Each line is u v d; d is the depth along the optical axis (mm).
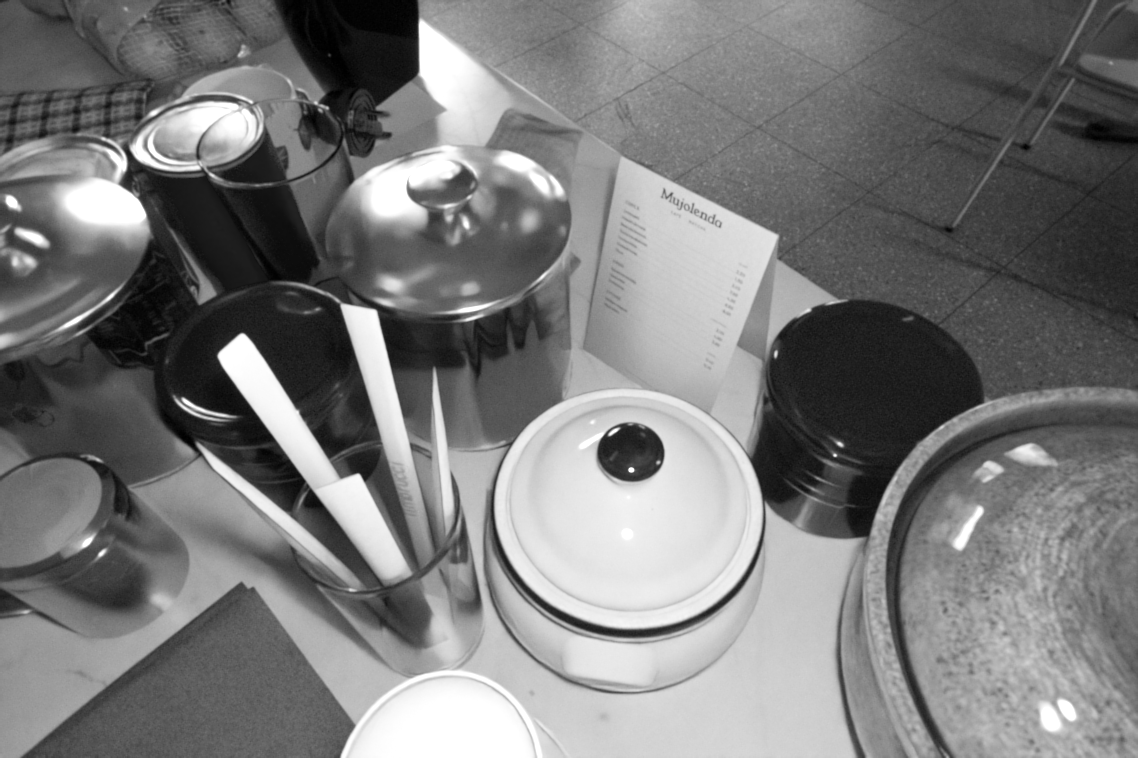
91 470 385
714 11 2684
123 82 717
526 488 366
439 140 684
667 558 337
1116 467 308
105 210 409
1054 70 1683
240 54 741
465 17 2696
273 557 451
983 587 287
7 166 495
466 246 383
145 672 404
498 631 422
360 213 403
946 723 276
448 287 374
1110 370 1734
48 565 357
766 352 534
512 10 2718
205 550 454
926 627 292
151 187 614
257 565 448
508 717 219
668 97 2393
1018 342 1787
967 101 2339
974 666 276
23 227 394
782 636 417
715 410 506
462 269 377
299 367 407
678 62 2505
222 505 472
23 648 424
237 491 239
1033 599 277
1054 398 351
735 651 413
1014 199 2076
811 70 2459
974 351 1774
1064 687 260
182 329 423
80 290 378
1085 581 278
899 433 375
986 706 269
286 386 400
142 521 401
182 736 385
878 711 304
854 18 2632
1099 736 252
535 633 370
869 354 405
